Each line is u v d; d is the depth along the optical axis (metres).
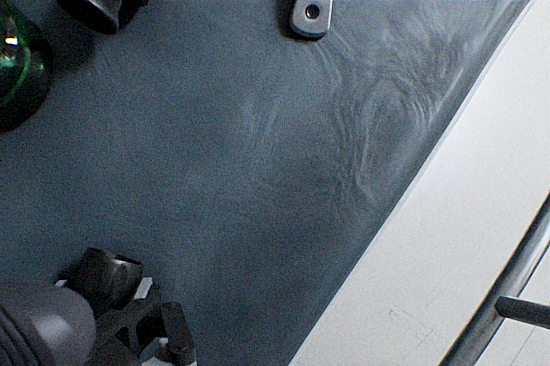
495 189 1.106
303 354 1.107
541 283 1.160
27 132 0.283
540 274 1.156
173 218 0.303
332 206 0.315
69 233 0.296
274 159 0.305
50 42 0.277
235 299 0.316
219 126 0.298
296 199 0.311
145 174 0.296
